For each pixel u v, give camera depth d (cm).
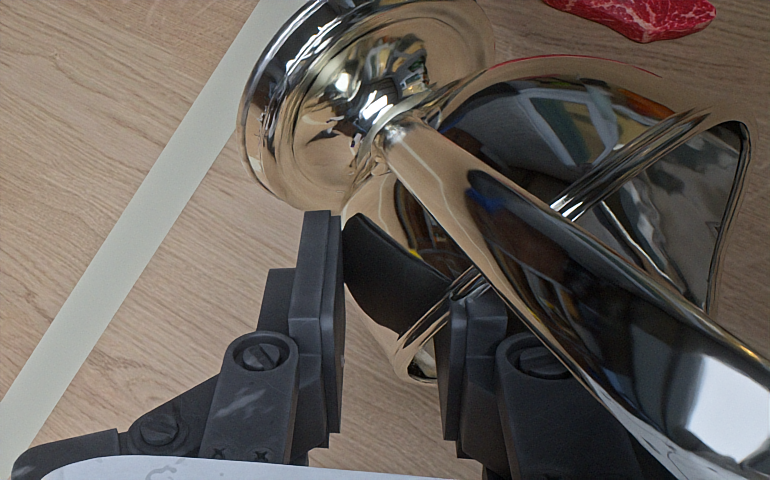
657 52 29.4
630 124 10.0
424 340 11.7
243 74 35.9
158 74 37.7
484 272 7.5
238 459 9.4
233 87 36.0
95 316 36.5
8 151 40.3
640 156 9.4
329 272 12.1
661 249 18.2
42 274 38.1
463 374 10.7
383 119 15.8
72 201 38.2
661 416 5.7
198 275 34.9
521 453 8.3
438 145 9.5
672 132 9.6
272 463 9.2
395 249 11.8
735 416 5.4
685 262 17.9
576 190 9.5
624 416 6.0
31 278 38.3
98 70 39.1
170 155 36.6
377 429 30.7
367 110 16.1
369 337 31.5
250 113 16.3
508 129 10.6
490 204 7.8
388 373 30.9
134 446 10.9
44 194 38.9
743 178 14.0
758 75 28.0
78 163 38.5
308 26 14.8
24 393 37.1
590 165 9.7
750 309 26.7
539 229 7.0
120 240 36.7
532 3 31.5
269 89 15.5
